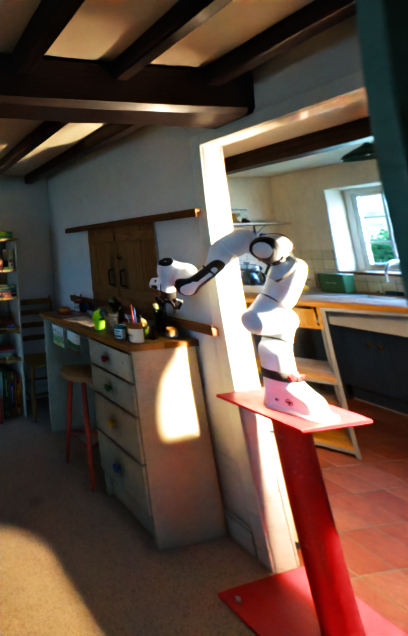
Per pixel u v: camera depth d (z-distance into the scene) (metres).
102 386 2.385
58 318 2.993
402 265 0.470
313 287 4.676
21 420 3.409
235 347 2.061
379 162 0.486
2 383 3.477
